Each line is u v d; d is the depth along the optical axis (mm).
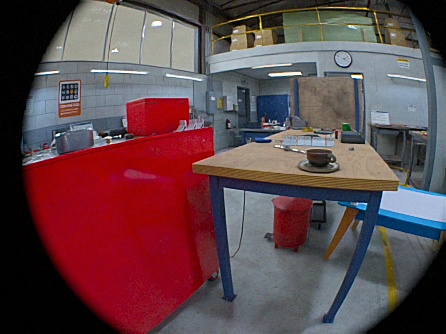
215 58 5183
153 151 680
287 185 696
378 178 500
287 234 1412
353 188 537
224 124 6365
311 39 4496
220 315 842
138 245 600
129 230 572
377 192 542
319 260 1286
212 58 5225
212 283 1129
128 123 798
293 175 620
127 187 578
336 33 4130
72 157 395
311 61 4114
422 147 3180
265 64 4627
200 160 847
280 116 8094
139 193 624
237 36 5212
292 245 1423
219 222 862
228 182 806
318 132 1703
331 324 666
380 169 582
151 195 674
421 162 3237
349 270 620
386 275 903
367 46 3381
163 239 718
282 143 1166
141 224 624
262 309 885
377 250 1215
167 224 743
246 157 874
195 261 901
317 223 1840
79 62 2138
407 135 3357
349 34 3971
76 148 415
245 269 1280
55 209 329
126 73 2888
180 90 4503
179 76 3923
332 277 1070
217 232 882
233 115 6838
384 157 3375
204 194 969
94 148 463
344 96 2049
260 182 742
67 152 397
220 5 5634
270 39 4685
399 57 3055
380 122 3513
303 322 735
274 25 7189
